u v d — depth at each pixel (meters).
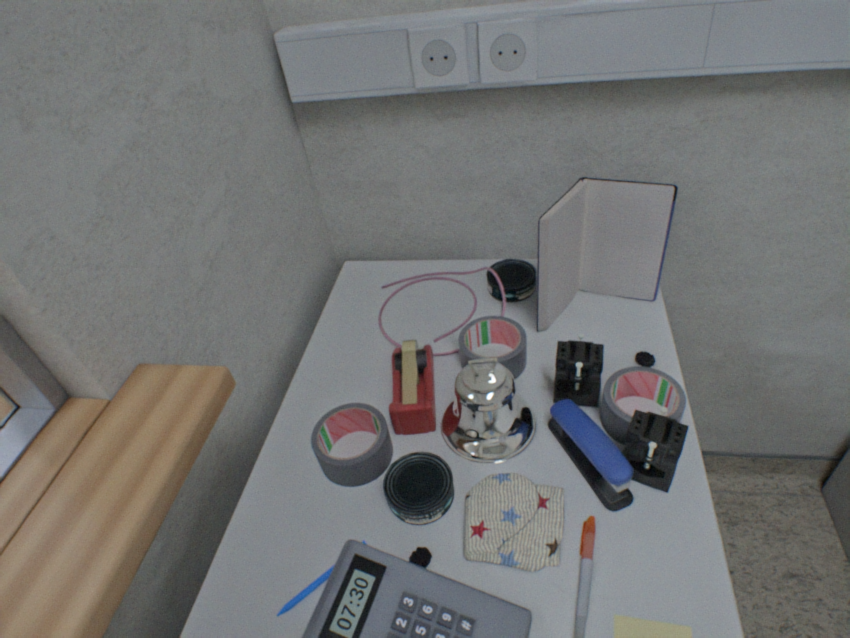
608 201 0.795
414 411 0.709
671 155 0.880
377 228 1.067
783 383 1.182
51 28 0.454
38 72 0.443
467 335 0.813
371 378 0.833
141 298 0.572
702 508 0.615
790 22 0.690
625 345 0.819
